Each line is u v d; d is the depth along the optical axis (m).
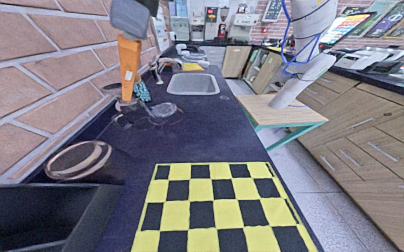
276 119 0.583
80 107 0.259
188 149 0.266
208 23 2.034
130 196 0.190
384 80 0.694
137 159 0.243
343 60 0.897
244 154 0.259
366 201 0.761
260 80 1.987
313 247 0.150
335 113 0.926
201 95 0.479
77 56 0.253
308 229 0.164
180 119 0.351
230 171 0.226
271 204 0.185
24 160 0.176
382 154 0.694
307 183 0.972
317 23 0.309
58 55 0.221
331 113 0.953
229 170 0.228
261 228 0.163
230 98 0.465
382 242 0.709
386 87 0.667
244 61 2.438
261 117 0.593
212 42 2.214
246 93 2.295
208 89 0.741
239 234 0.157
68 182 0.204
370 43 2.662
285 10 0.308
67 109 0.232
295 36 0.366
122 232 0.157
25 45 0.175
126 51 0.136
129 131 0.306
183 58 1.011
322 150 1.022
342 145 0.883
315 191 0.925
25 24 0.176
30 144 0.180
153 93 0.481
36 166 0.183
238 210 0.178
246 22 1.965
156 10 0.142
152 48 0.709
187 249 0.146
